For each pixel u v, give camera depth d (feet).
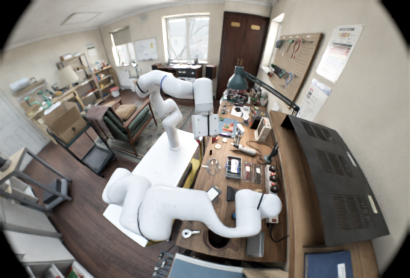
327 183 0.593
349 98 0.911
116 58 9.336
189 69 7.700
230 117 3.994
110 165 4.927
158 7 5.465
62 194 2.857
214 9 5.277
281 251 1.350
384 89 0.436
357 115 0.797
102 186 4.103
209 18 6.143
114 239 2.762
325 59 1.295
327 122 1.338
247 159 2.794
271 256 1.316
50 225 1.986
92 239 2.518
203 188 2.257
